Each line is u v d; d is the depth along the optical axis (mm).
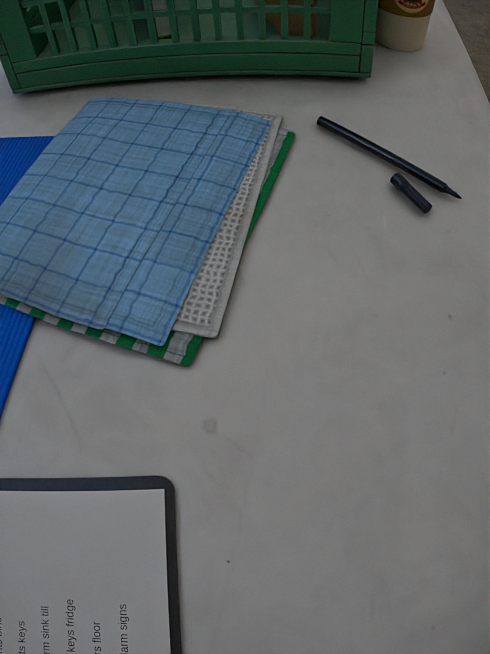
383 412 327
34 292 370
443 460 309
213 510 304
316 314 364
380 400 331
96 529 296
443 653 250
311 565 284
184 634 268
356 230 398
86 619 269
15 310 376
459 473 304
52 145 452
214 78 506
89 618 269
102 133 451
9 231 397
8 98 524
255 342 357
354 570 281
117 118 464
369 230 398
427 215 403
